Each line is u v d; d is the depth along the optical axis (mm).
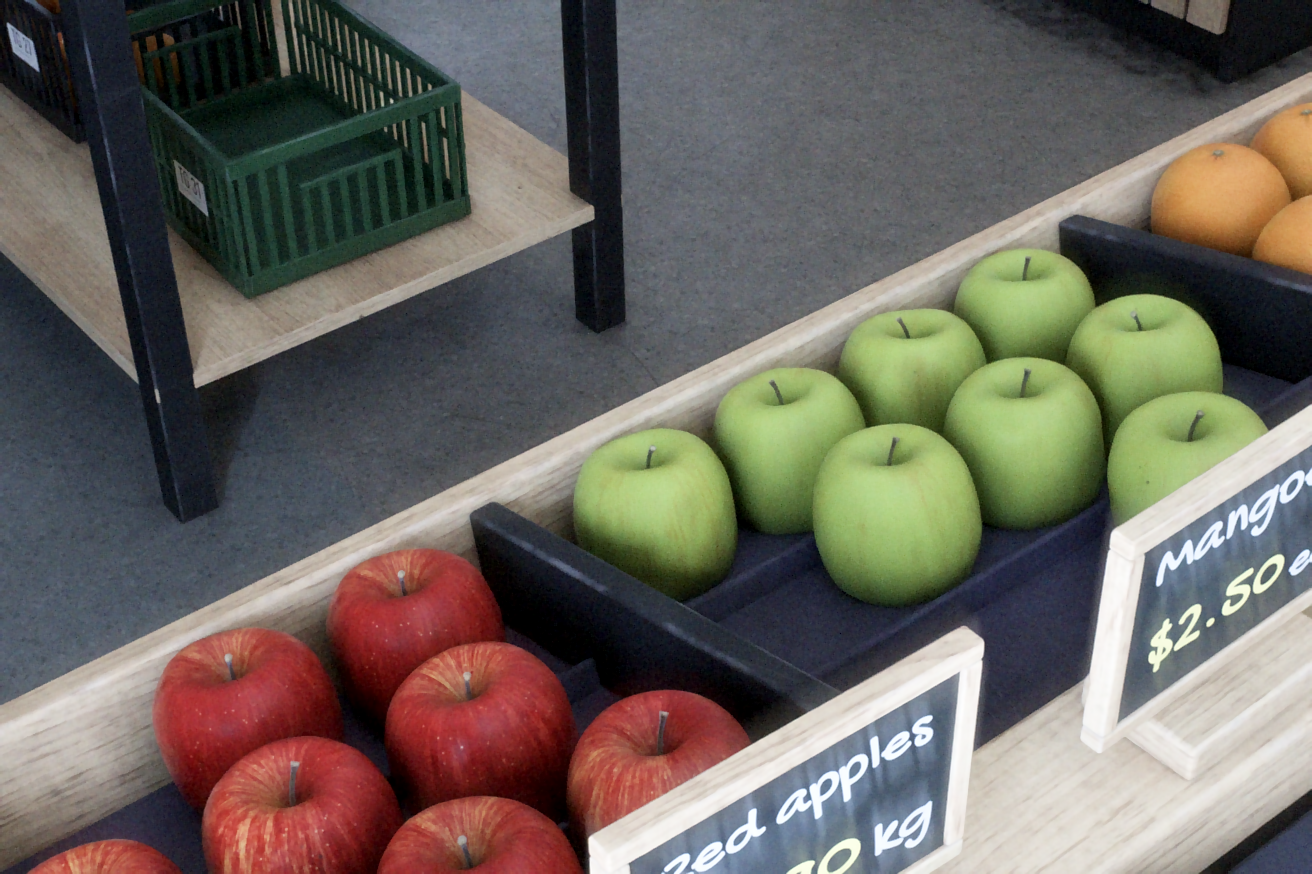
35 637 2068
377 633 857
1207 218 1119
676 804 578
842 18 3129
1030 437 922
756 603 934
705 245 2627
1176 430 901
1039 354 1041
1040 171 2758
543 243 2638
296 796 769
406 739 787
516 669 797
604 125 2315
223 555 2163
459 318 2506
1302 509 739
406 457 2290
